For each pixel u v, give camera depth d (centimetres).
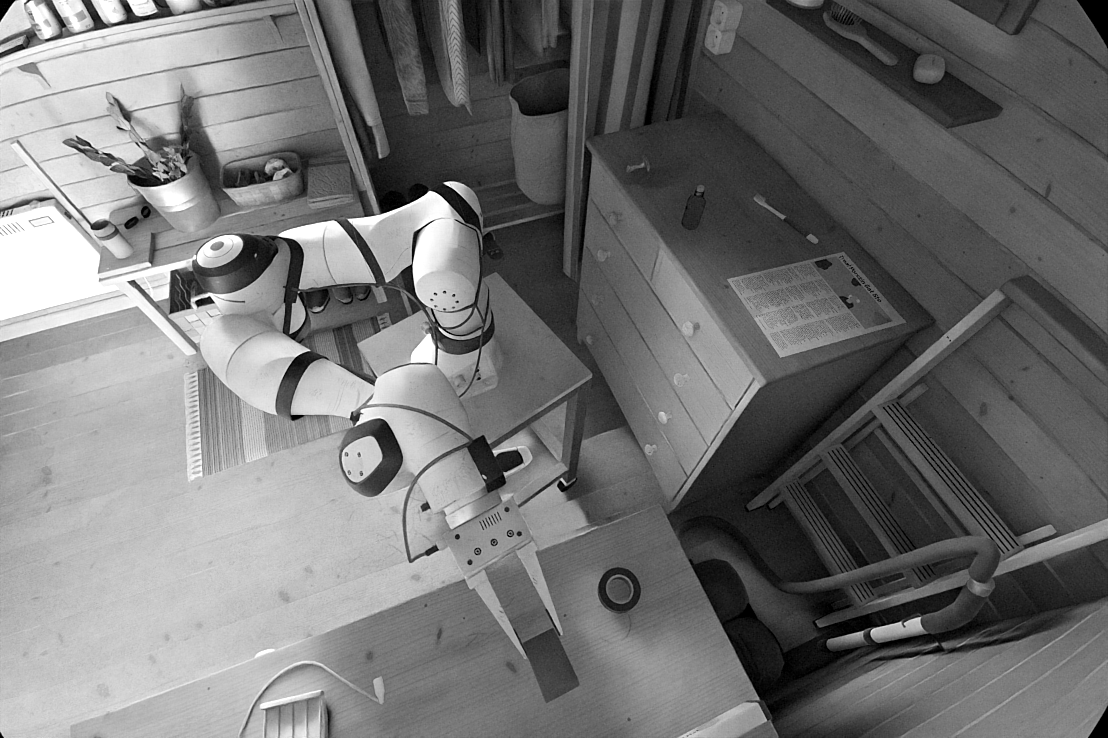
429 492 55.9
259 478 169.2
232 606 147.0
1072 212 73.2
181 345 191.4
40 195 165.5
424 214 81.1
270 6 138.6
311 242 79.4
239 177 176.3
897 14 88.5
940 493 98.7
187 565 153.2
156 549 155.7
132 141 164.0
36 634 141.3
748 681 67.9
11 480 167.1
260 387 66.8
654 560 76.8
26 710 130.3
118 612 145.4
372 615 72.1
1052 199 75.2
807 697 117.7
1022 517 93.9
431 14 146.6
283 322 80.7
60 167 161.4
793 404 112.3
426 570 153.6
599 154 127.5
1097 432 78.2
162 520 160.7
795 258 107.6
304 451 174.8
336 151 192.0
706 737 60.2
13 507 162.0
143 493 165.6
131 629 143.0
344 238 79.2
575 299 214.6
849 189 109.3
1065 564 88.4
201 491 166.3
